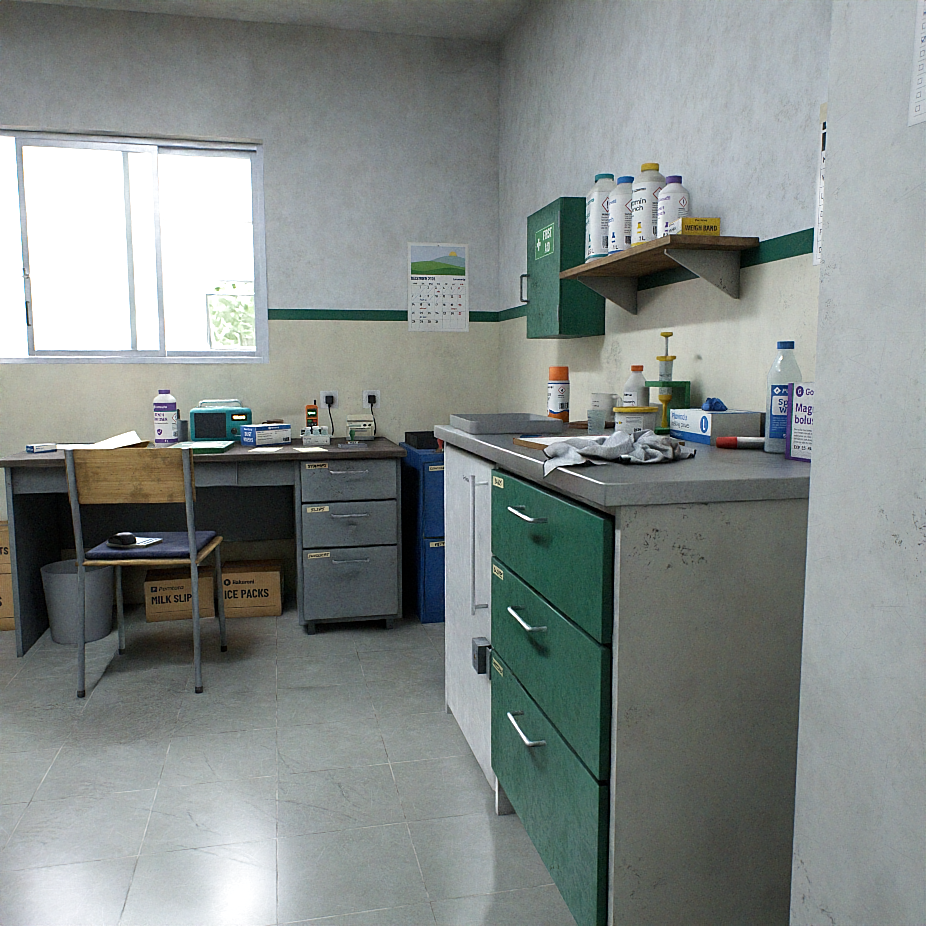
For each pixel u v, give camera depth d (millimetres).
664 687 1255
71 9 3447
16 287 5364
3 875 1736
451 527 2377
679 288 2209
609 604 1243
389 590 3326
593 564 1269
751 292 1877
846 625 978
